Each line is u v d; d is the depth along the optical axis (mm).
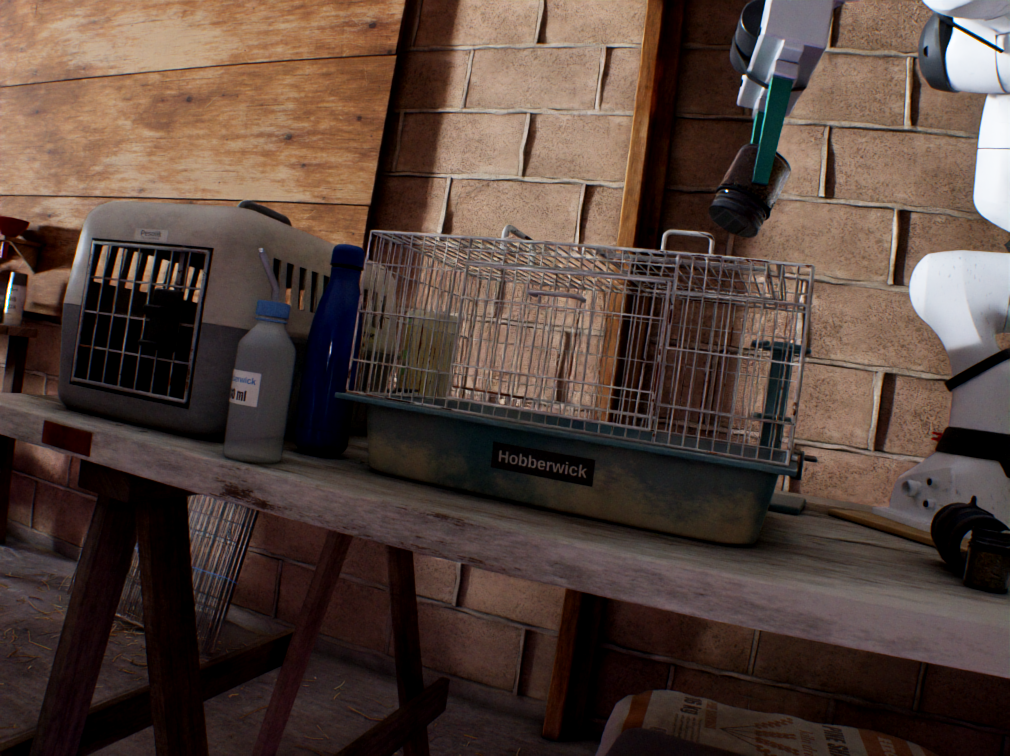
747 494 692
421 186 2222
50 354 2751
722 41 1938
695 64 1961
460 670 2081
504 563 645
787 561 660
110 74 2673
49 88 2802
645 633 1911
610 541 652
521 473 779
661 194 1929
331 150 2279
